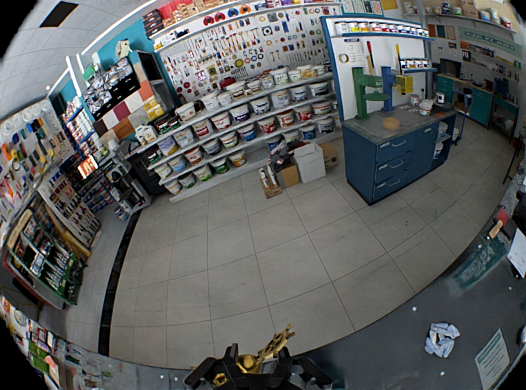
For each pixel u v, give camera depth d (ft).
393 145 4.557
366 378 0.873
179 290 5.656
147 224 9.495
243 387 0.293
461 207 4.550
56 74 5.225
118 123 9.703
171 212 9.667
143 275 6.532
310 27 11.884
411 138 4.676
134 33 8.527
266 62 13.207
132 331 4.337
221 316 4.650
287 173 7.962
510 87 3.350
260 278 5.418
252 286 5.263
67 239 7.188
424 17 3.429
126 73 7.866
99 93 7.729
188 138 8.636
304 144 8.524
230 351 0.536
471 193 4.674
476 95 6.494
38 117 5.035
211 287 5.536
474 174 5.161
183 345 3.955
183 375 1.165
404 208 5.633
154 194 11.491
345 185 7.452
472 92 6.747
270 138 10.032
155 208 10.599
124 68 7.594
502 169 4.352
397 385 0.680
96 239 9.845
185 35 9.401
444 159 6.099
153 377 1.087
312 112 10.525
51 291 4.116
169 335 4.252
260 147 11.318
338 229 5.981
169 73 11.599
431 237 4.423
